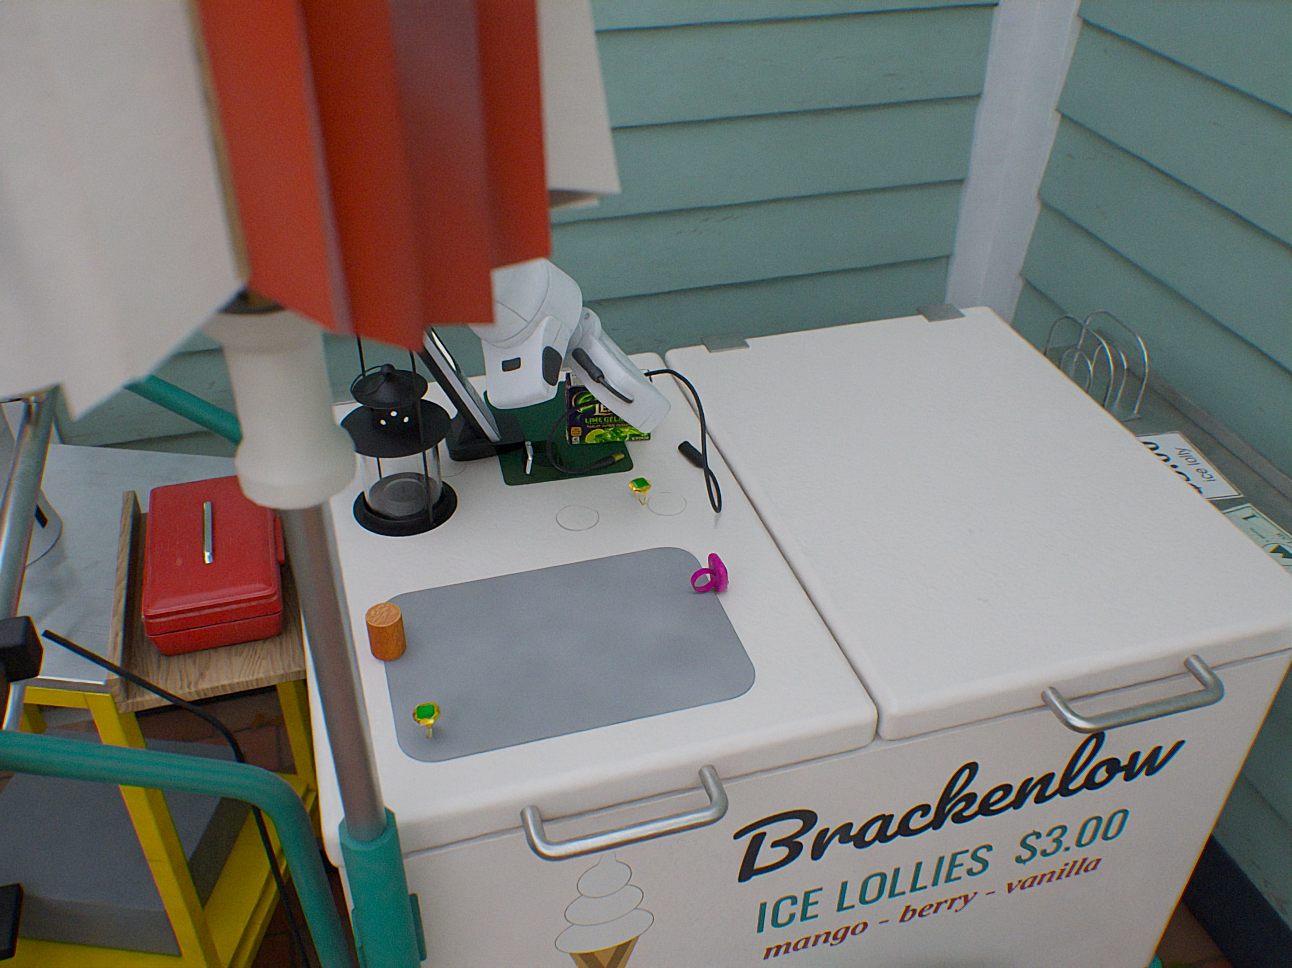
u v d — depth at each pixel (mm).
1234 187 1514
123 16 351
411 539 1102
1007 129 1932
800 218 1937
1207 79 1542
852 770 974
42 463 986
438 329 1867
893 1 1760
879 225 1986
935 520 1135
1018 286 2016
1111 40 1706
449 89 417
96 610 1202
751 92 1780
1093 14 1717
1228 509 1262
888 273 2053
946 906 1147
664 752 899
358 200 417
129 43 355
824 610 1039
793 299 2024
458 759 890
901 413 1289
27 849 1515
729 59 1746
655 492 1166
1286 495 1285
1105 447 1239
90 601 1213
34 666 806
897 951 1171
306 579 646
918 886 1111
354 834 778
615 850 944
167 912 1341
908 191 1970
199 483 1174
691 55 1727
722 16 1698
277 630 1081
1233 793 1707
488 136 452
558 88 486
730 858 996
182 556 1082
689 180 1835
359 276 432
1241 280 1532
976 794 1047
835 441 1243
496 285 950
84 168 354
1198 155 1567
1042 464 1213
